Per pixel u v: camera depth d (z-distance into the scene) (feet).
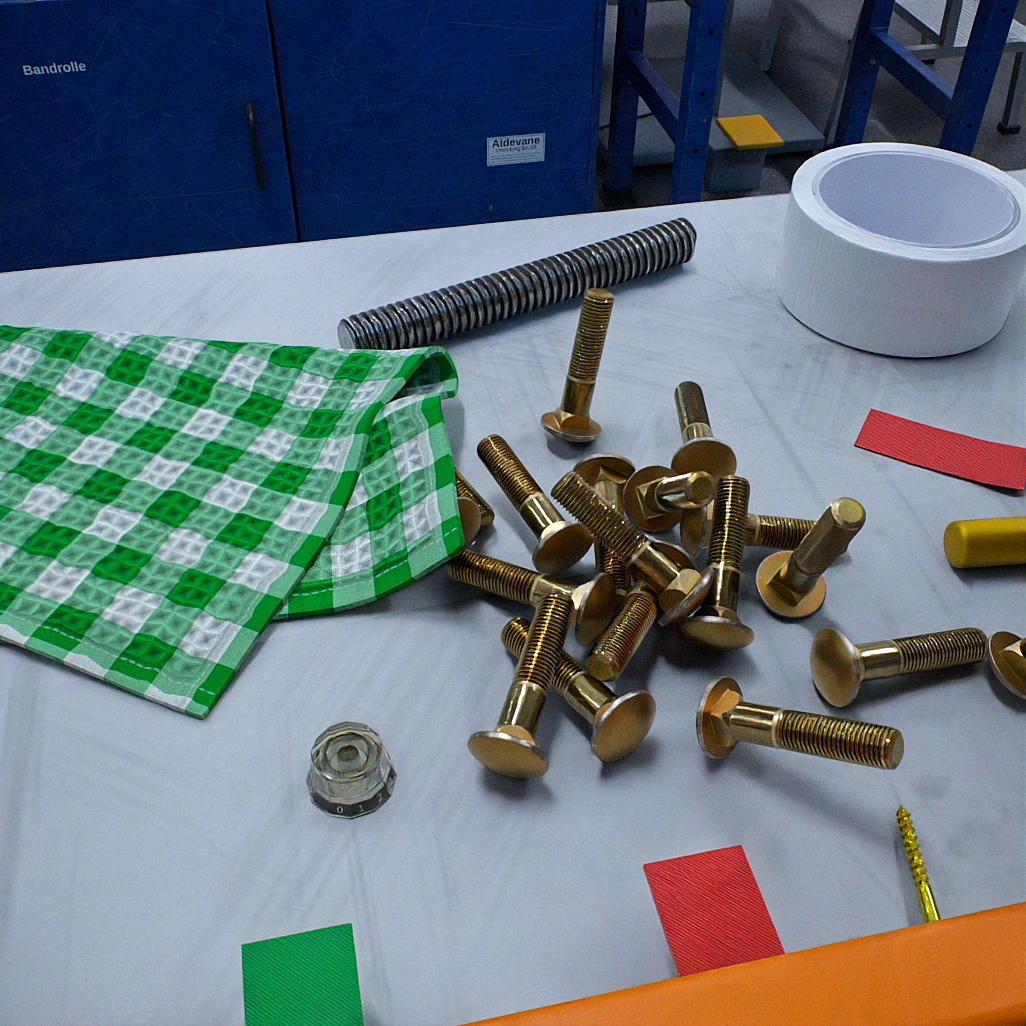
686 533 1.211
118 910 0.939
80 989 0.891
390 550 1.193
